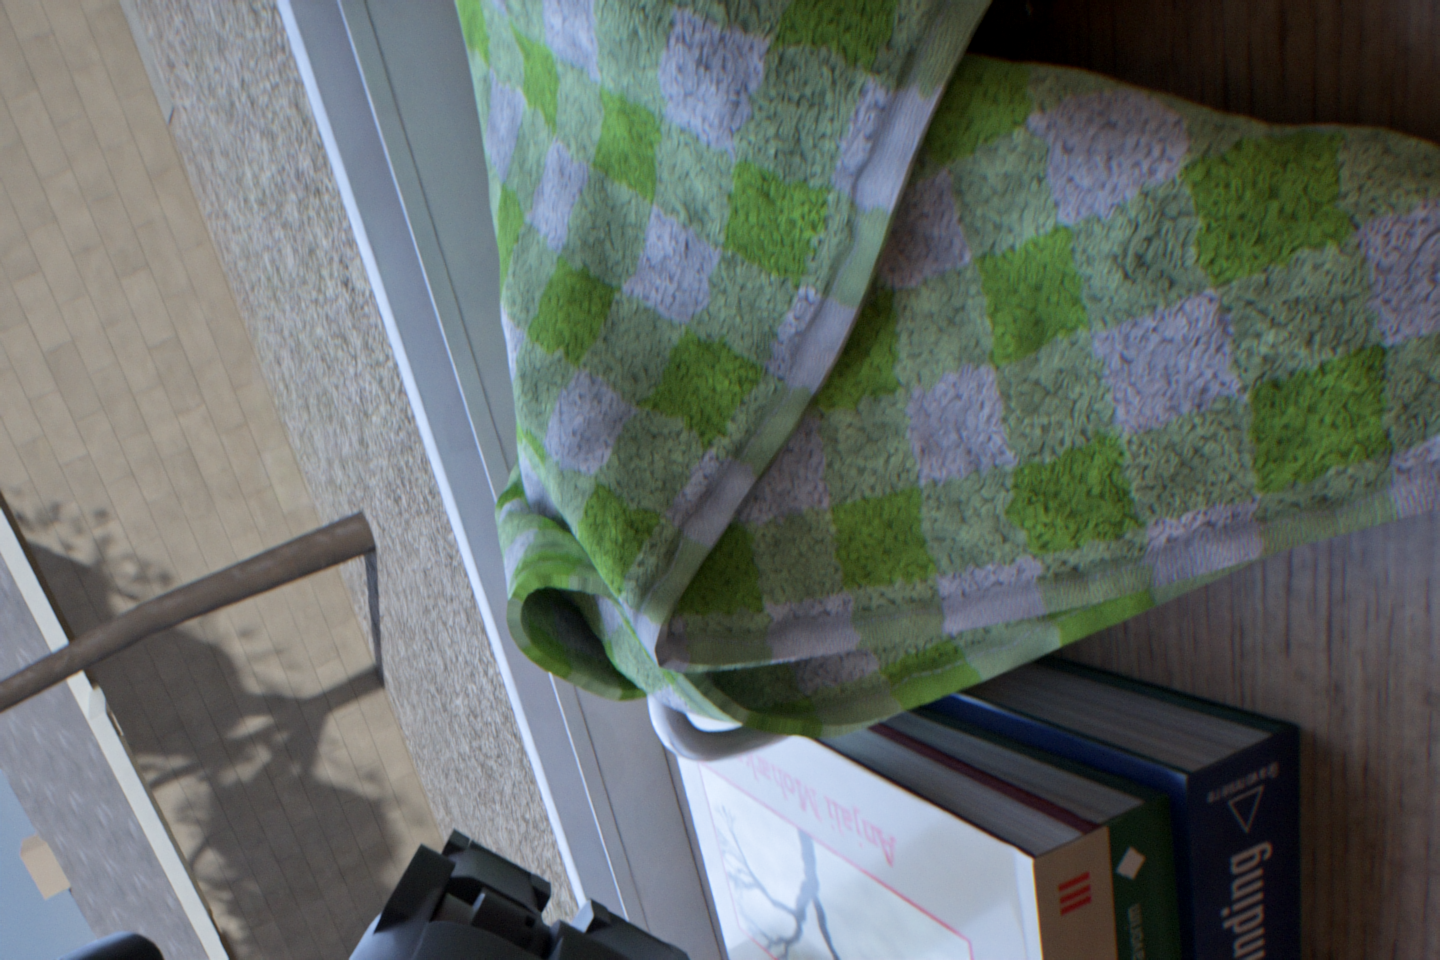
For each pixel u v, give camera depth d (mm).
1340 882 304
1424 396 221
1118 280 232
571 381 309
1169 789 303
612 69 265
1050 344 248
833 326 270
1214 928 316
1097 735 330
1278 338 224
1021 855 293
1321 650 281
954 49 226
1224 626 305
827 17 232
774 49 238
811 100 240
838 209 251
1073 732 330
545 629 372
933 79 229
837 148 243
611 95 271
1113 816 308
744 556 305
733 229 269
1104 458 251
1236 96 245
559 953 99
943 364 265
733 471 294
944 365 264
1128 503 253
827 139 243
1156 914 317
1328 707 286
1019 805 315
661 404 298
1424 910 284
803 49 236
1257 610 293
